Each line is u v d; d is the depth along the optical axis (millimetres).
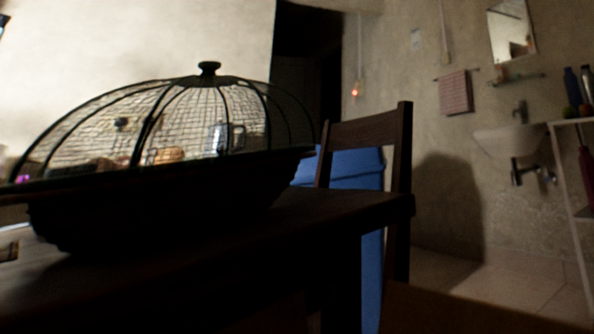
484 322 197
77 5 1799
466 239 2134
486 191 2089
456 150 2338
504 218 1961
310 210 400
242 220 386
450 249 2202
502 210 1980
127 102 1810
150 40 1972
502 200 1992
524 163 1931
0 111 1502
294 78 4289
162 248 311
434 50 2715
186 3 2170
